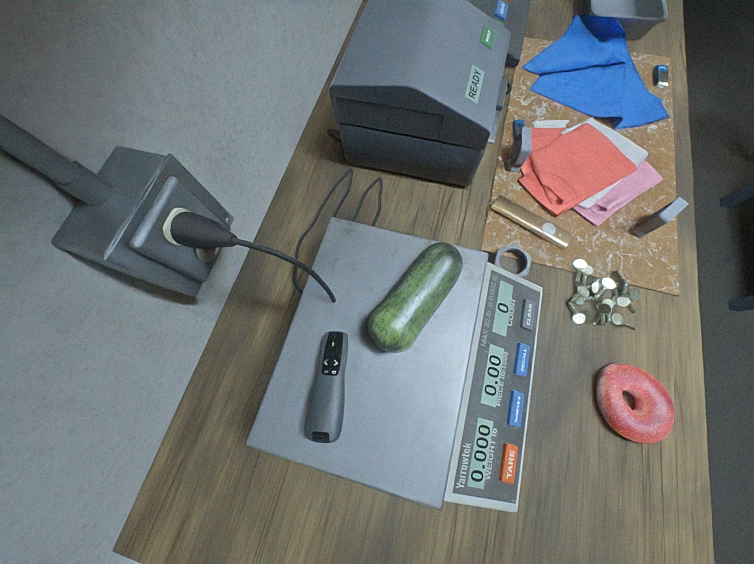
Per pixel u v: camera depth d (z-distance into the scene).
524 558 0.334
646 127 0.516
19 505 0.248
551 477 0.358
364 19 0.409
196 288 0.310
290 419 0.307
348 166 0.516
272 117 0.454
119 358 0.304
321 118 0.554
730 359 1.252
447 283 0.303
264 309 0.439
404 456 0.292
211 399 0.401
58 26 0.199
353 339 0.331
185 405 0.400
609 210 0.459
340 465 0.292
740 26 1.880
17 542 0.253
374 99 0.376
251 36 0.371
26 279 0.216
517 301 0.375
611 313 0.419
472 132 0.382
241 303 0.443
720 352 1.262
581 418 0.378
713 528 1.072
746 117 1.651
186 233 0.244
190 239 0.246
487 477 0.313
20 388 0.228
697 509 0.343
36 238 0.215
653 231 0.453
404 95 0.359
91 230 0.223
